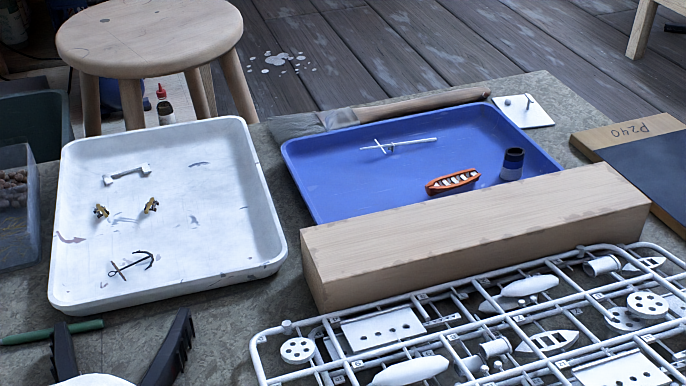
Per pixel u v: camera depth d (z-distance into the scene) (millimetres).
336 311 342
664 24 2575
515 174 443
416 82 2225
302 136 490
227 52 1098
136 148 487
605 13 2678
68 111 1002
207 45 1020
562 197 381
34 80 1700
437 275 354
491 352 304
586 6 2738
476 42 2472
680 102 2084
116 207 433
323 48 2456
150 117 1733
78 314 353
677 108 2054
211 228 414
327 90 2190
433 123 501
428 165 465
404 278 347
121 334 348
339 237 356
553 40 2473
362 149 467
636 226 385
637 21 2267
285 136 483
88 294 370
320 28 2606
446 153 477
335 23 2642
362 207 428
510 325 323
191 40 1040
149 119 1725
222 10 1137
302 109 2091
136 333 349
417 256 343
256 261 389
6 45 1990
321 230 361
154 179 458
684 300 330
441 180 436
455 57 2373
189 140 495
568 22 2610
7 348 342
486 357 304
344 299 341
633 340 307
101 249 400
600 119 515
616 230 381
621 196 381
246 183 452
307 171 462
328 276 332
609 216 371
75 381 174
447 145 486
